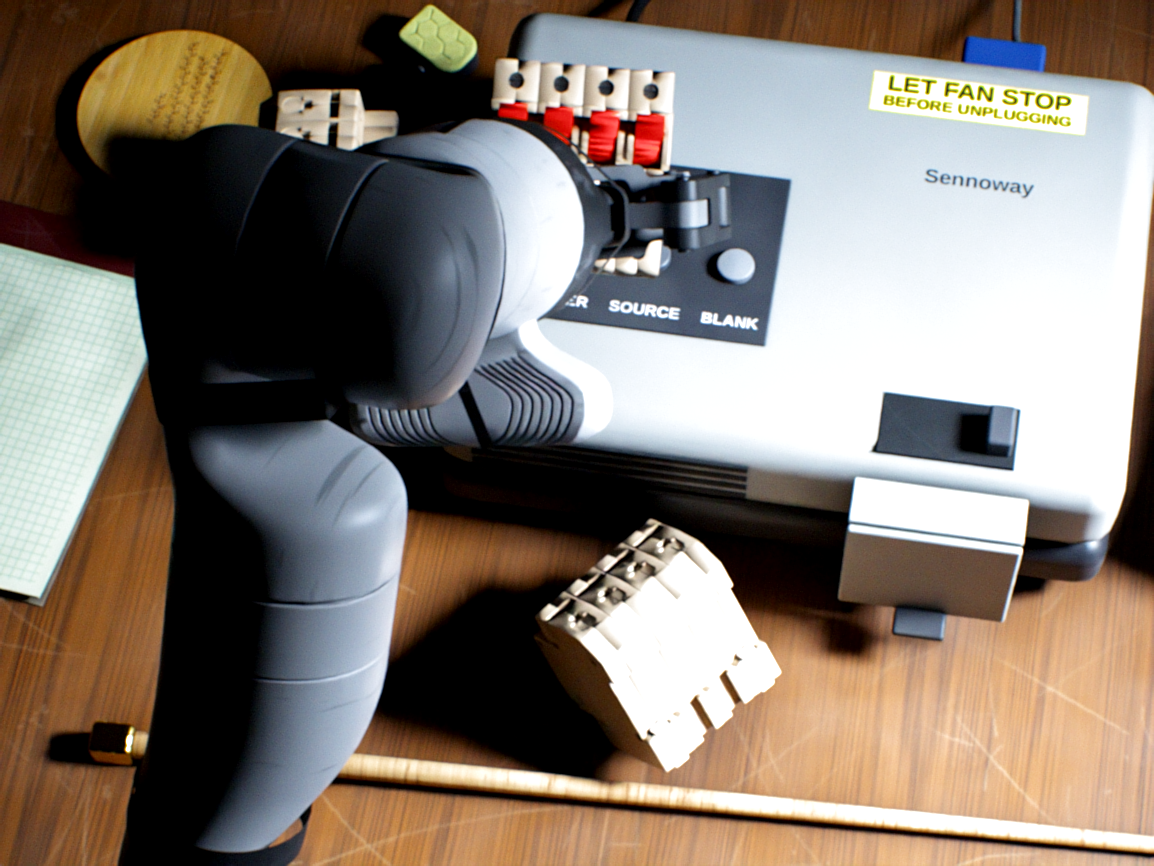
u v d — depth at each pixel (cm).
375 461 85.5
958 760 129.0
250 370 81.6
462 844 127.9
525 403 96.9
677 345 126.8
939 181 130.3
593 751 129.7
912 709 130.2
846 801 128.3
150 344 81.0
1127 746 129.1
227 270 79.1
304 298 78.7
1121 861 126.7
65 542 134.8
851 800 128.3
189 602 84.8
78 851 128.2
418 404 81.3
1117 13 147.1
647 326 127.2
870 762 129.1
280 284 78.8
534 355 96.6
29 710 131.3
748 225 129.4
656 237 106.2
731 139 131.6
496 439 97.6
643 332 127.2
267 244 78.8
